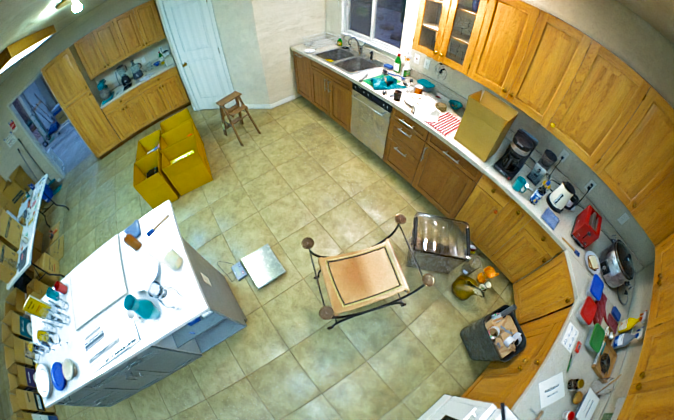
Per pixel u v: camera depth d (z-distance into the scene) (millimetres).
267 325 1940
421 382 1676
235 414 1484
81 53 1914
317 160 3001
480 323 1543
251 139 3239
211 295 1437
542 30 981
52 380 638
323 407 1573
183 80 3231
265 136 3268
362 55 2814
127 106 2968
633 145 805
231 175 2870
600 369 822
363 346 1862
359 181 2821
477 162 1763
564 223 1454
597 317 1018
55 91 1787
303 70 3209
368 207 2624
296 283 2163
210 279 1644
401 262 2283
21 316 1152
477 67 1570
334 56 3035
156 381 1432
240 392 1598
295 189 2750
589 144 1106
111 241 1309
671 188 612
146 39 2621
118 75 2838
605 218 1362
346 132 3307
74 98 2133
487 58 1451
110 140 3076
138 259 1251
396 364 1772
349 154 3064
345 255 1860
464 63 1638
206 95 3496
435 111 2007
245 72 3133
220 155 3074
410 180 2634
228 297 1838
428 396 1603
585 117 1049
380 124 2535
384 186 2785
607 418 499
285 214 2565
